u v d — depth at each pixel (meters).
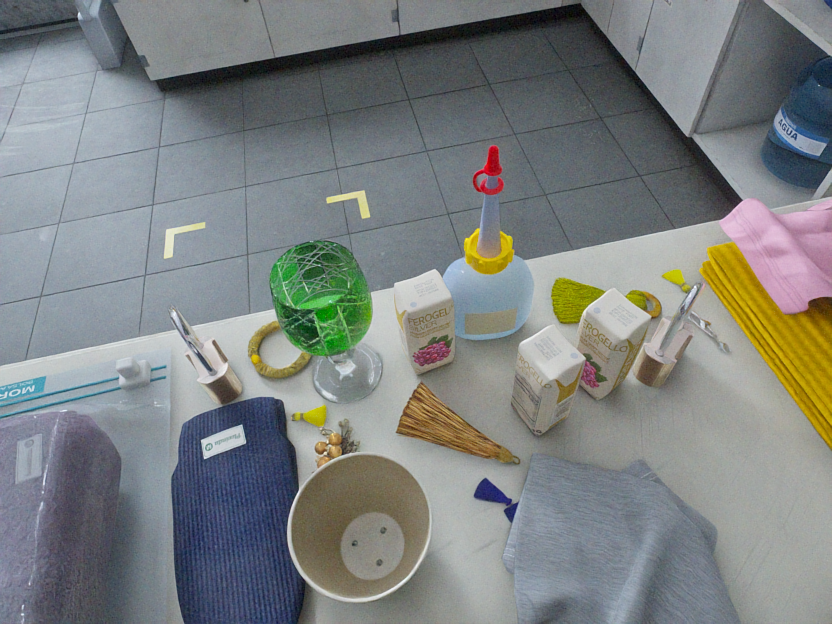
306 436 0.501
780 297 0.509
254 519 0.437
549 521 0.431
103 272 1.646
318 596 0.423
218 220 1.738
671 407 0.491
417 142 1.887
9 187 1.912
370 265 1.585
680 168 1.722
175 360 0.558
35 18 2.518
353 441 0.486
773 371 0.500
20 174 1.949
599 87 1.993
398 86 2.087
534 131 1.876
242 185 1.826
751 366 0.508
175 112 2.098
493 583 0.420
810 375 0.461
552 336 0.423
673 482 0.453
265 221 1.720
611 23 1.956
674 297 0.558
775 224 0.527
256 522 0.435
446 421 0.477
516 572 0.405
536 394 0.427
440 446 0.486
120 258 1.675
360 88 2.098
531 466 0.458
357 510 0.449
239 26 1.996
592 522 0.428
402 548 0.435
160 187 1.852
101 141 2.027
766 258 0.528
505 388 0.514
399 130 1.932
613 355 0.436
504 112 1.948
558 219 1.635
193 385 0.540
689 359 0.517
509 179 1.748
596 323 0.432
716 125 1.629
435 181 1.768
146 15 1.906
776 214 0.570
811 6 1.252
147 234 1.726
